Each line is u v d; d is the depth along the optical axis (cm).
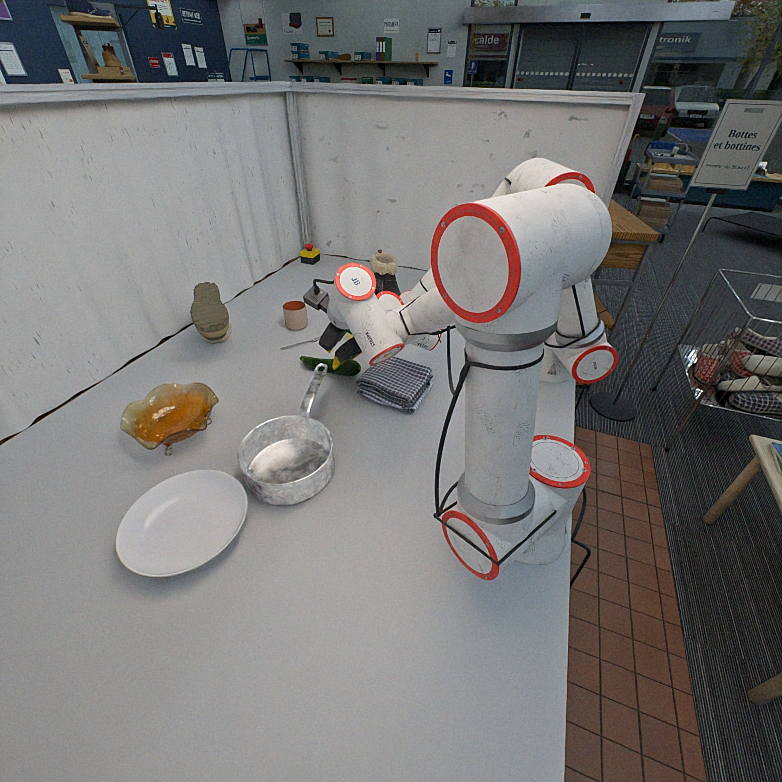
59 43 557.2
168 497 82.3
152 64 681.3
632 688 128.3
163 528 78.1
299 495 82.3
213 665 60.9
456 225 38.9
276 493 80.5
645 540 169.6
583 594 151.4
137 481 87.8
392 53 712.9
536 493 62.4
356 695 58.4
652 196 641.1
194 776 51.3
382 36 704.0
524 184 78.6
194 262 138.8
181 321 138.9
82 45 325.2
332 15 712.7
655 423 227.5
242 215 154.9
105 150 102.8
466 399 51.1
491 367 44.8
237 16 768.4
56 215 96.7
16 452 93.6
